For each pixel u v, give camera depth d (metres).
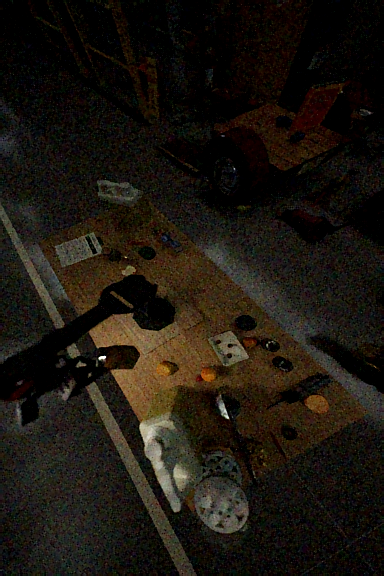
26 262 2.022
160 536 1.142
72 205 2.255
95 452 1.334
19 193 2.447
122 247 0.942
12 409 1.502
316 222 1.594
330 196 1.772
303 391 0.608
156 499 1.205
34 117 3.096
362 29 1.979
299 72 2.070
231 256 1.767
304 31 1.811
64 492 1.273
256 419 0.627
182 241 0.914
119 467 1.287
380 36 1.683
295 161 1.416
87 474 1.294
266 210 1.908
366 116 1.223
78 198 2.286
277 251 1.731
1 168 2.690
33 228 2.192
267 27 1.545
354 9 1.934
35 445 1.392
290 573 1.031
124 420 1.385
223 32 1.735
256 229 1.841
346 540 1.050
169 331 0.754
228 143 1.383
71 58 3.756
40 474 1.325
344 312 1.477
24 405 0.317
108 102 2.999
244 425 0.625
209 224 1.926
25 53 4.123
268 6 1.429
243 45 1.722
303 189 1.949
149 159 2.393
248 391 0.658
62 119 2.974
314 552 1.048
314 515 1.099
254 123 1.626
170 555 1.108
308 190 1.937
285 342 0.701
